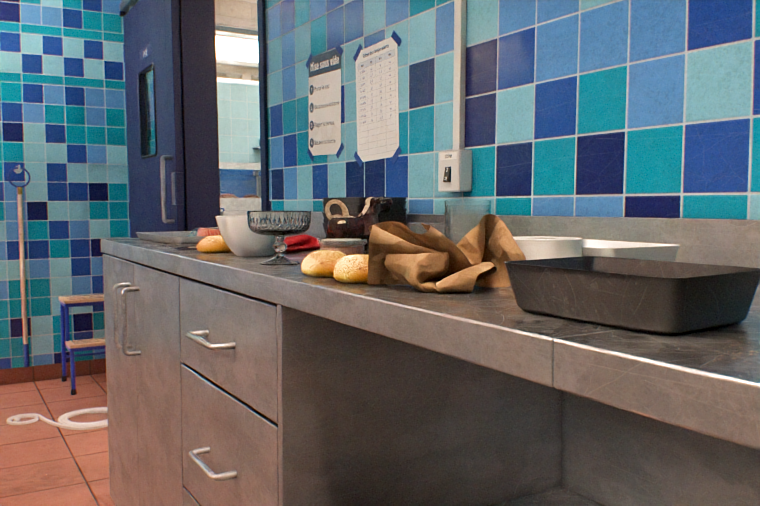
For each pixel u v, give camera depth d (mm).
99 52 4111
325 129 2121
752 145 1013
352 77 1971
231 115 6231
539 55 1359
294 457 1047
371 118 1891
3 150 3893
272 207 2495
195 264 1346
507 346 601
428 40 1661
